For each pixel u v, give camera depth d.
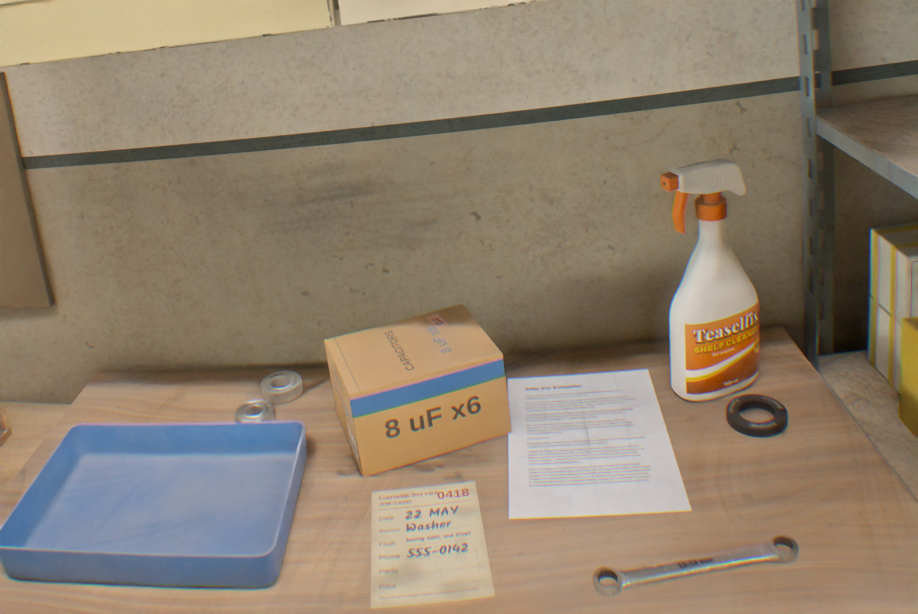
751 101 0.883
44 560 0.643
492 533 0.655
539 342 0.961
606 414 0.798
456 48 0.929
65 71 1.009
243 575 0.620
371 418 0.757
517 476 0.726
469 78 0.931
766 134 0.885
